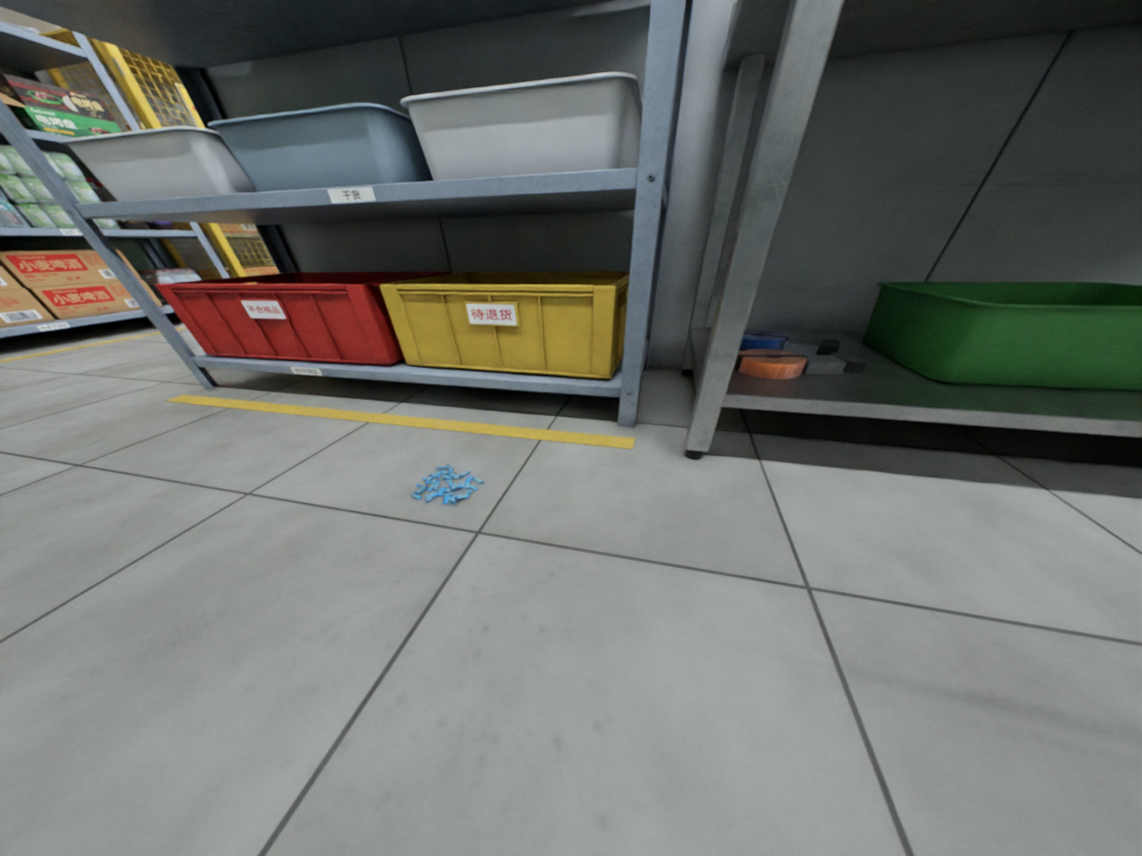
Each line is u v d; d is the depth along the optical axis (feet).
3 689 1.092
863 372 2.073
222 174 2.266
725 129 2.501
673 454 2.209
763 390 1.860
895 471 2.005
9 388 3.531
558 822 0.819
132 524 1.740
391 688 1.073
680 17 1.309
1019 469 1.999
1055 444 2.225
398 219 3.318
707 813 0.827
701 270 2.844
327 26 2.406
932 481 1.918
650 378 3.427
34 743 0.970
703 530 1.629
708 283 2.889
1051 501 1.757
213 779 0.897
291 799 0.862
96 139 2.230
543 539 1.599
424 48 2.593
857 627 1.212
